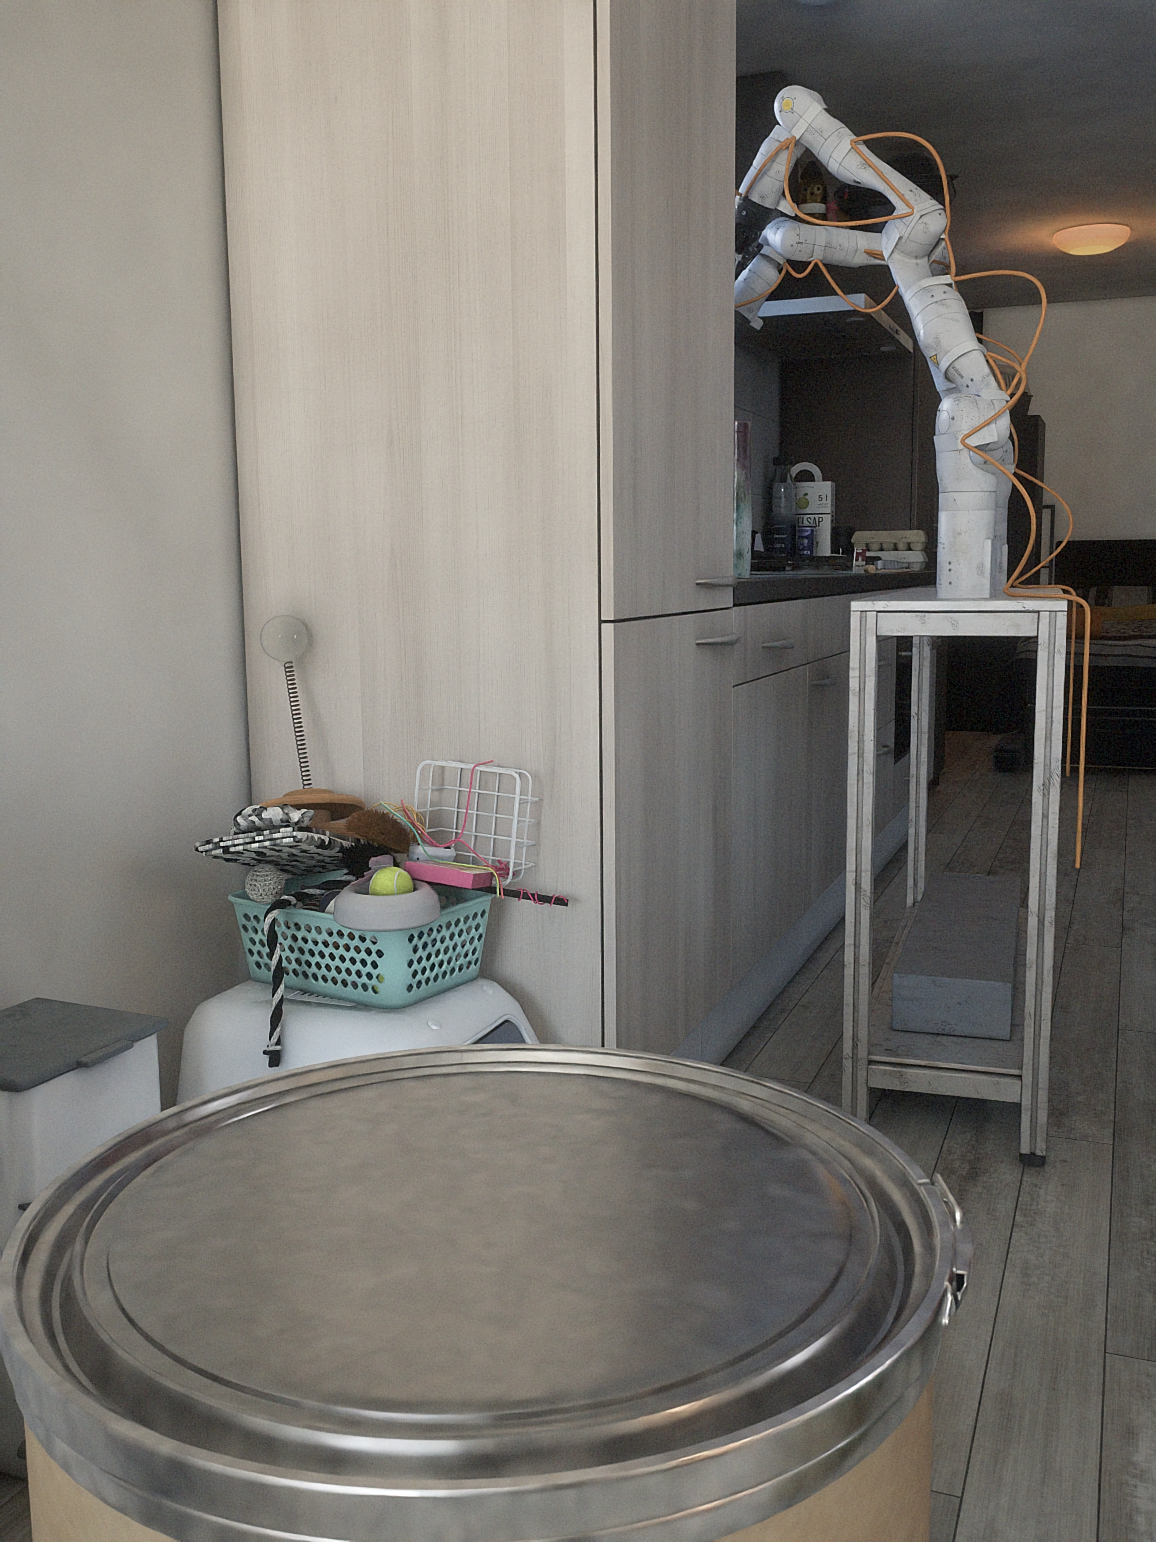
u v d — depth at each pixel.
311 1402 0.496
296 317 1.972
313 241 1.946
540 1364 0.517
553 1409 0.491
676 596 2.109
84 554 1.763
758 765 2.621
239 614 2.073
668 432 2.040
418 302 1.900
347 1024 1.704
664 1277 0.579
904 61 4.144
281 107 1.936
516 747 1.935
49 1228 0.642
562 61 1.782
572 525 1.861
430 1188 0.665
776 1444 0.475
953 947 2.553
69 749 1.752
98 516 1.783
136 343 1.836
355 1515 0.446
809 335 4.324
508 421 1.875
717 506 2.293
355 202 1.914
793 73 4.235
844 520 5.033
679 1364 0.516
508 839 1.941
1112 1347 1.699
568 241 1.810
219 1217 0.637
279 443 2.009
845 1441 0.503
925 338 2.359
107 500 1.798
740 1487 0.469
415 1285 0.575
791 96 2.479
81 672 1.767
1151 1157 2.240
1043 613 2.089
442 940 1.861
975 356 2.319
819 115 2.477
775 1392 0.511
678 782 2.158
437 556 1.940
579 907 1.932
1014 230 6.262
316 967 1.817
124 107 1.796
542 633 1.898
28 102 1.643
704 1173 0.678
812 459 5.046
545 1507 0.447
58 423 1.711
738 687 2.464
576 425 1.840
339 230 1.929
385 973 1.735
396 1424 0.487
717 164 2.212
